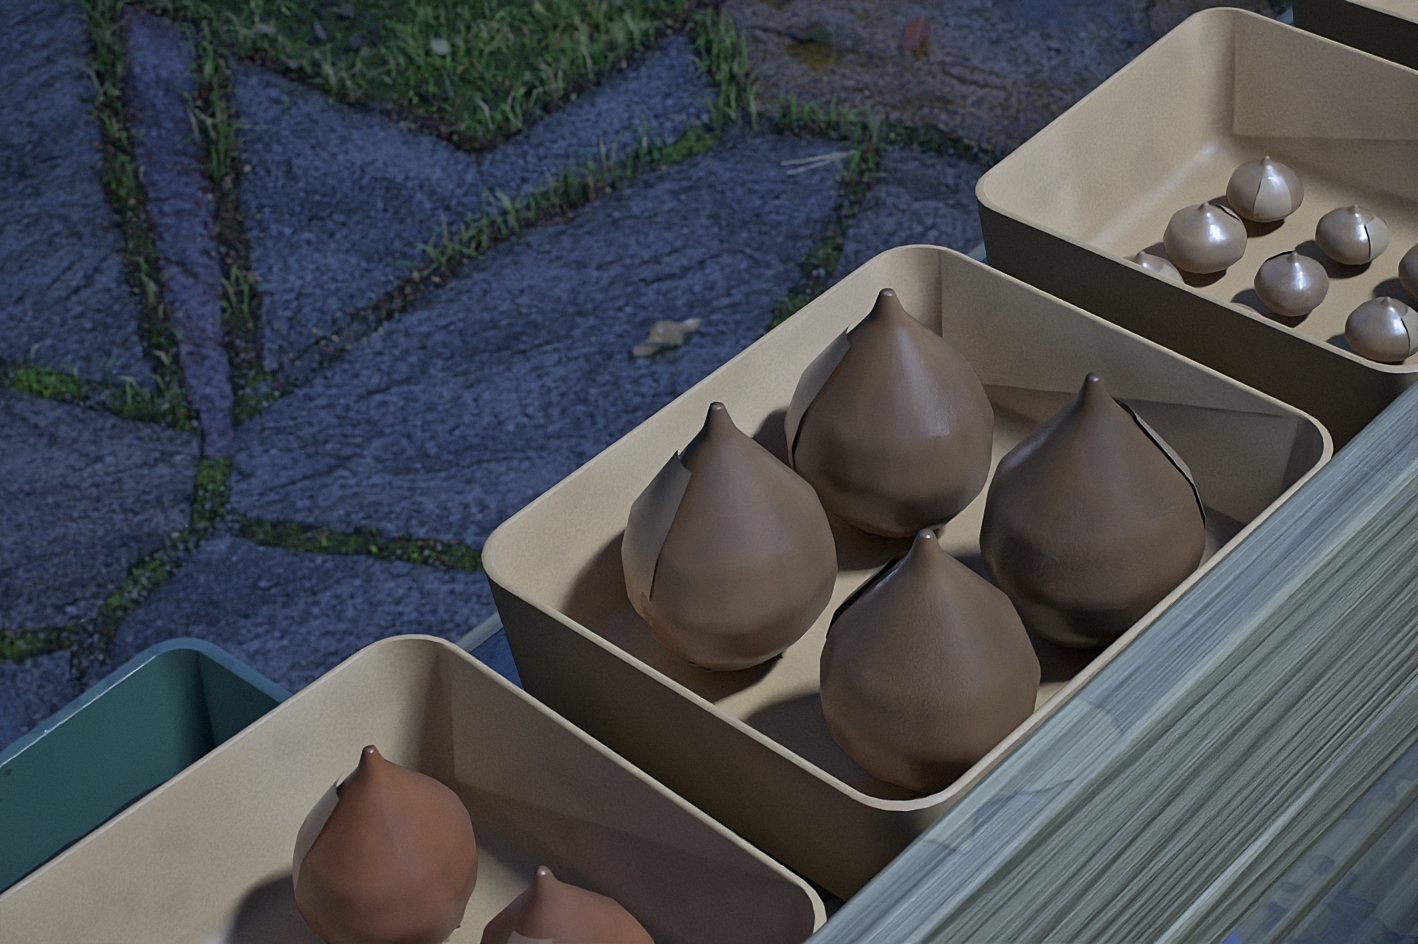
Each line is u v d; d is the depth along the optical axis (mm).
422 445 2708
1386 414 624
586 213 2968
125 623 2549
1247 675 586
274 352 2828
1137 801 570
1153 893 593
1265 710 600
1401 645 642
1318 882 1126
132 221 2996
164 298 2905
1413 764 1169
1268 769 613
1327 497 605
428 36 3216
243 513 2651
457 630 2517
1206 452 690
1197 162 810
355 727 630
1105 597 641
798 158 3019
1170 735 570
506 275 2897
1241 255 767
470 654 685
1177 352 719
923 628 607
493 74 3151
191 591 2575
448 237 2931
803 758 651
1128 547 638
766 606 644
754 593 641
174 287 2915
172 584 2583
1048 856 550
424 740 641
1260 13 3174
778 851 622
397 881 586
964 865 536
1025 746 557
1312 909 1116
